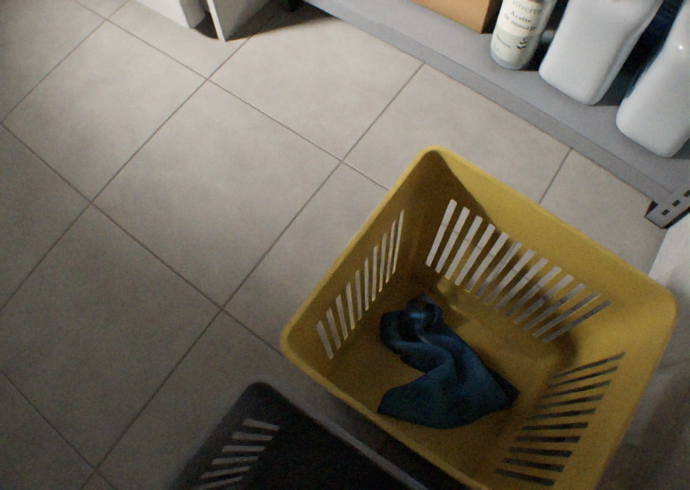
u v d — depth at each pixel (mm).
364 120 980
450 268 869
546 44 926
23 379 801
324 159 949
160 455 759
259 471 748
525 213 511
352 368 807
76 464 750
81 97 1017
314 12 1088
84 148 969
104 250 888
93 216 913
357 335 818
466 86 1009
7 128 995
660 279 784
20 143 979
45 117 1001
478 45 923
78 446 761
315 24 1074
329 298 512
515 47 844
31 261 881
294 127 976
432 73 1021
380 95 1002
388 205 507
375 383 798
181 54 1051
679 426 468
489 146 957
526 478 740
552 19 951
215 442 448
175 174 943
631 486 482
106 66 1046
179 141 969
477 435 765
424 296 821
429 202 619
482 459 750
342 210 911
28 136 984
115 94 1017
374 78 1017
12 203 927
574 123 859
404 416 776
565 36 785
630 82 881
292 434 770
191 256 882
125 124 988
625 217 900
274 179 935
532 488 507
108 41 1074
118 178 942
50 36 1089
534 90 885
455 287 776
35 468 745
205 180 937
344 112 987
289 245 888
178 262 879
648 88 746
